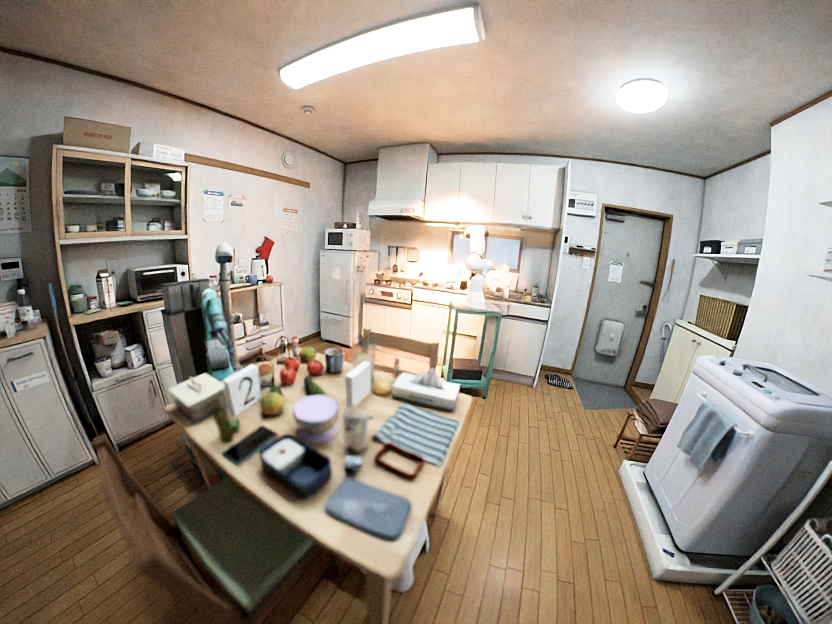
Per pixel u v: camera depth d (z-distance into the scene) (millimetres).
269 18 775
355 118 1936
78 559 453
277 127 2024
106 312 982
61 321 919
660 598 524
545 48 898
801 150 516
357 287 2971
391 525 428
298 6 732
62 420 737
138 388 1153
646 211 1966
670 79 785
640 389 2263
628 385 2400
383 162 2663
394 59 1155
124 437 1058
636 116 1210
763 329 840
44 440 644
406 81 1377
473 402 2103
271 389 801
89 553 497
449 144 2418
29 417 592
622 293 2340
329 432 675
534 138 1968
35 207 697
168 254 1518
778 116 585
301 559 535
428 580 764
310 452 581
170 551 662
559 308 2567
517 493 1193
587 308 2429
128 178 992
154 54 794
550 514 1040
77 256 957
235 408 703
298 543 548
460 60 1119
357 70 1262
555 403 2081
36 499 549
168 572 230
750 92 578
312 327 3267
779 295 744
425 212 2606
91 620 307
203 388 694
